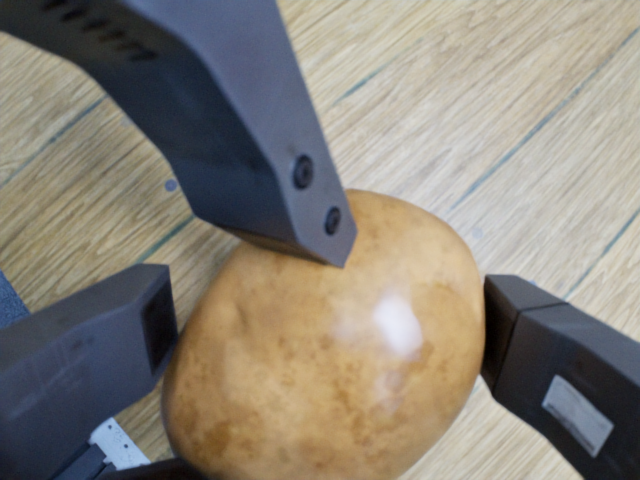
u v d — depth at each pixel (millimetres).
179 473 73
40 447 59
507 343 80
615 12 159
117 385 77
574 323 71
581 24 156
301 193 57
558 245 146
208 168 59
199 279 136
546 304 79
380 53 147
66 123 137
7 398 53
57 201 135
